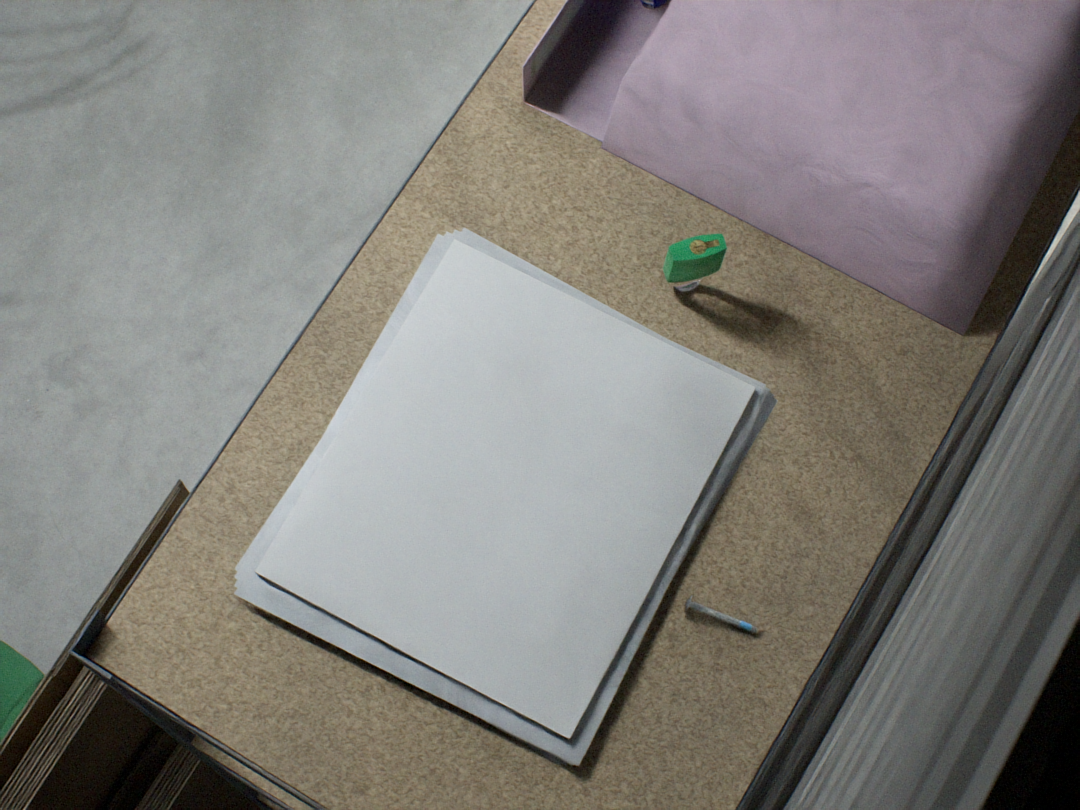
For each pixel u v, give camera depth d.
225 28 3.340
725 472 1.272
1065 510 0.622
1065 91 1.339
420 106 3.285
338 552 1.237
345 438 1.268
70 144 3.259
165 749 2.147
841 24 1.327
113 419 3.083
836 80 1.311
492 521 1.247
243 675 1.229
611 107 1.373
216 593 1.248
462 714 1.221
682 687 1.227
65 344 3.129
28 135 3.266
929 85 1.310
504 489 1.254
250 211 3.214
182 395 3.098
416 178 1.354
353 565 1.234
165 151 3.254
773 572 1.254
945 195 1.280
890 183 1.283
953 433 2.029
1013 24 1.328
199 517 1.266
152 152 3.253
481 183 1.353
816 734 1.355
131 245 3.192
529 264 1.330
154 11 3.353
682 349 1.301
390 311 1.318
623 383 1.283
